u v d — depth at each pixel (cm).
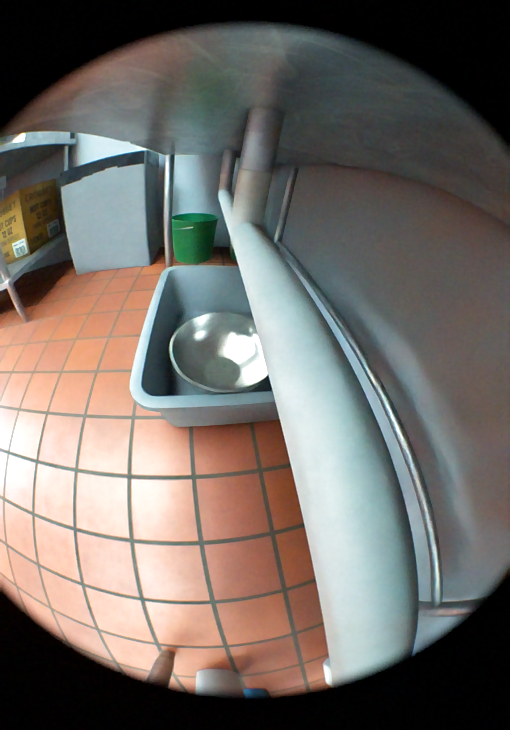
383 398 36.1
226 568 27.3
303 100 7.5
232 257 112.5
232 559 28.9
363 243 45.5
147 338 40.6
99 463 36.6
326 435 6.9
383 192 33.0
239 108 11.4
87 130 8.6
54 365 50.0
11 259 50.9
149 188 70.9
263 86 6.0
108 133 13.0
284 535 33.6
